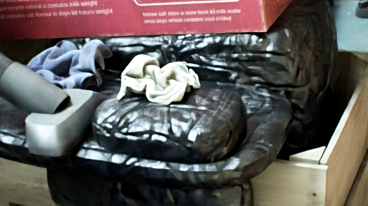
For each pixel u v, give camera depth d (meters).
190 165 0.699
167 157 0.702
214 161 0.701
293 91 0.847
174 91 0.737
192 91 0.758
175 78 0.767
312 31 0.855
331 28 0.897
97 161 0.722
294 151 0.876
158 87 0.764
